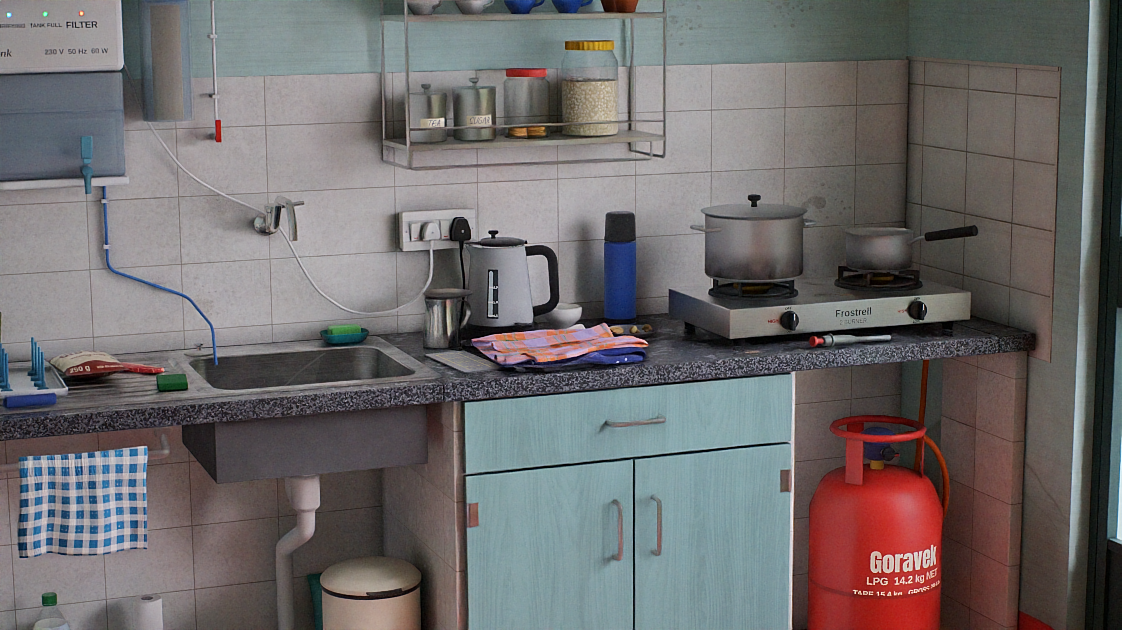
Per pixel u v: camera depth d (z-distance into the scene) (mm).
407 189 4522
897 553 4519
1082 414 4405
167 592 4467
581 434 4141
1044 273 4469
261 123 4375
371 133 4470
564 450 4133
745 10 4772
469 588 4104
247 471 3969
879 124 4942
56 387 3968
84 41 4034
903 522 4511
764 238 4406
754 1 4777
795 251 4454
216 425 3931
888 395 5078
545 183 4642
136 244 4317
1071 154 4342
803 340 4438
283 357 4340
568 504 4156
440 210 4518
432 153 4530
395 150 4497
